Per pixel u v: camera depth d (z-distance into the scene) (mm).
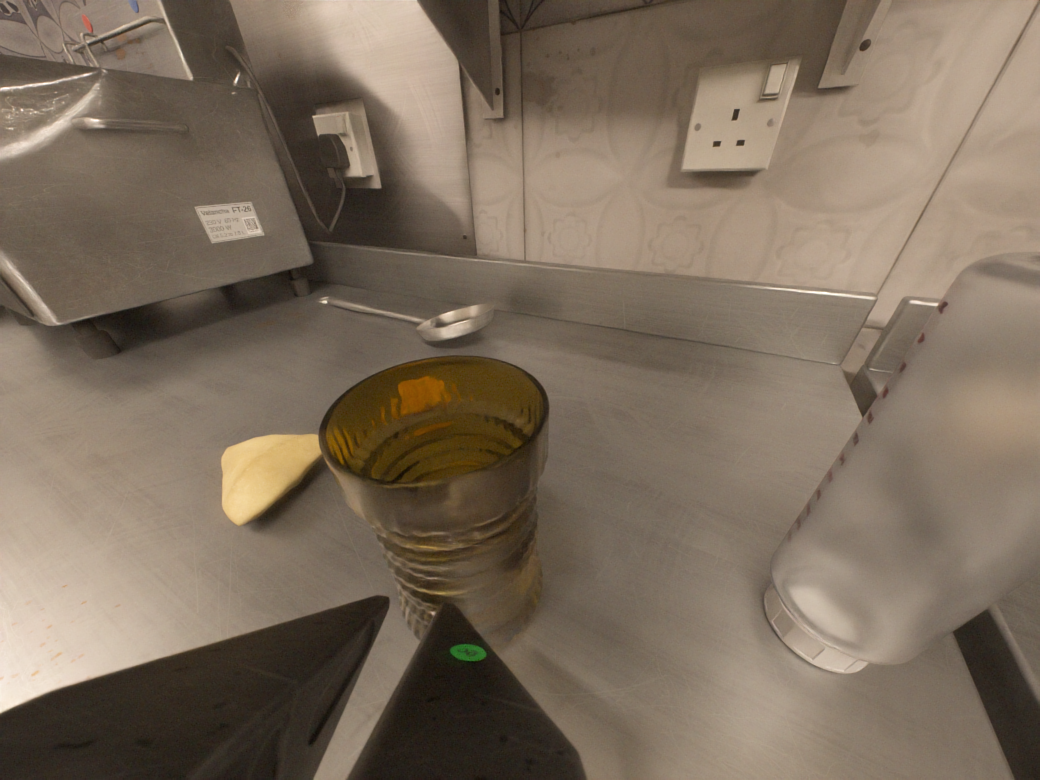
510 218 550
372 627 80
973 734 139
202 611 185
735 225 425
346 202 676
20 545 222
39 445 304
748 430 297
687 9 354
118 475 271
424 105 515
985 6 281
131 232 429
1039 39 277
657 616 178
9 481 269
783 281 432
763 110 346
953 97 309
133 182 421
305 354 442
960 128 316
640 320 460
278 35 565
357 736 143
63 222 384
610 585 191
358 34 507
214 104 465
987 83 298
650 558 204
